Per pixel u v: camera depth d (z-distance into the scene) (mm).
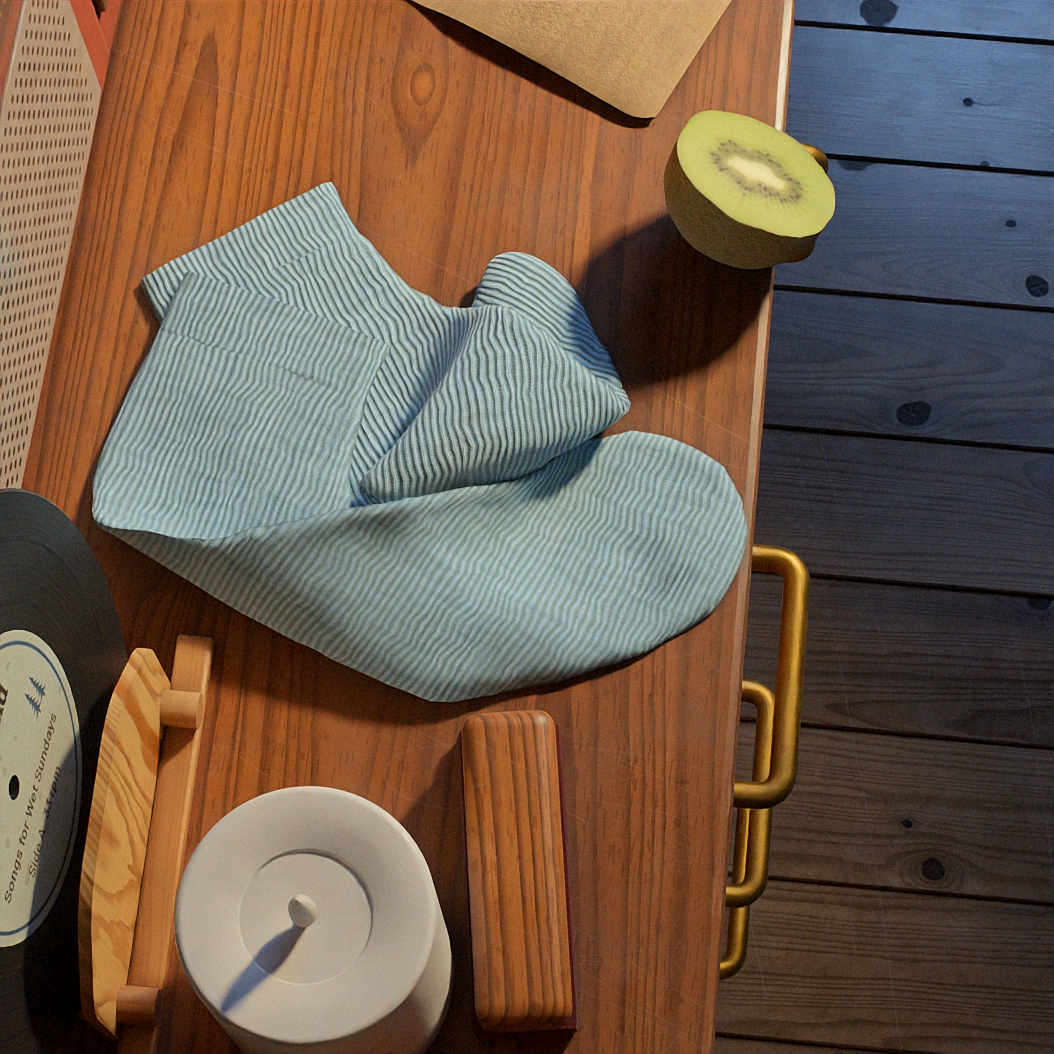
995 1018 1619
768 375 1751
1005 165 1794
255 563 910
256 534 908
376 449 946
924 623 1697
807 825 1658
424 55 997
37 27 880
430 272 970
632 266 970
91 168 986
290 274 965
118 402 957
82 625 866
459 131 988
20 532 825
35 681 834
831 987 1627
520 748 884
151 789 901
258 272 964
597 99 990
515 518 928
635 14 990
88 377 960
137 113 992
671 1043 883
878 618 1698
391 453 908
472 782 882
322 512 935
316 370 952
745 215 928
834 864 1651
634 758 913
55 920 849
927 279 1770
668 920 896
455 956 894
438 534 912
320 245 969
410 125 989
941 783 1665
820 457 1732
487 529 923
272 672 925
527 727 886
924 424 1738
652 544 931
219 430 946
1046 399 1742
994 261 1773
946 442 1736
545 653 916
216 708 922
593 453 944
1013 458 1730
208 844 805
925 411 1741
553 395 915
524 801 879
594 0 991
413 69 996
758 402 953
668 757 913
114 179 984
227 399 949
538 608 918
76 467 950
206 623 931
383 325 961
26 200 892
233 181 983
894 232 1780
